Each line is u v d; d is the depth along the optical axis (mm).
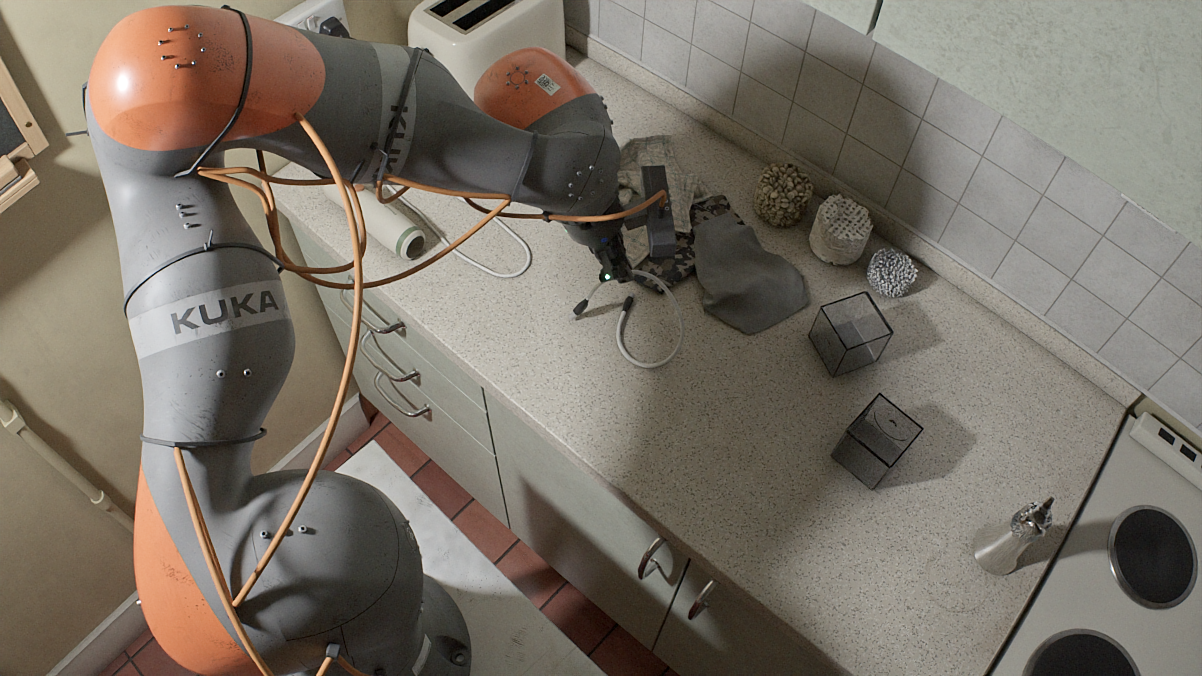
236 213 687
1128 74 582
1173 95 563
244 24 615
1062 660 959
